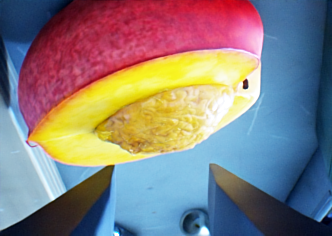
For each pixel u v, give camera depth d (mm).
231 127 256
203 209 323
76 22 152
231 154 276
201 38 147
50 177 240
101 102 153
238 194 118
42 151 230
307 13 202
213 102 164
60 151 174
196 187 299
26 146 206
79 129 162
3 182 223
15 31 186
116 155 192
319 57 224
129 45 143
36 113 153
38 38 160
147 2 149
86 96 147
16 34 188
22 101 159
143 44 143
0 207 239
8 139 200
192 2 151
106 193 122
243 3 162
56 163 257
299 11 201
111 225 130
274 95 241
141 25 145
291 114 255
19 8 179
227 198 118
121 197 294
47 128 156
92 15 151
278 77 231
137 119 159
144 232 336
